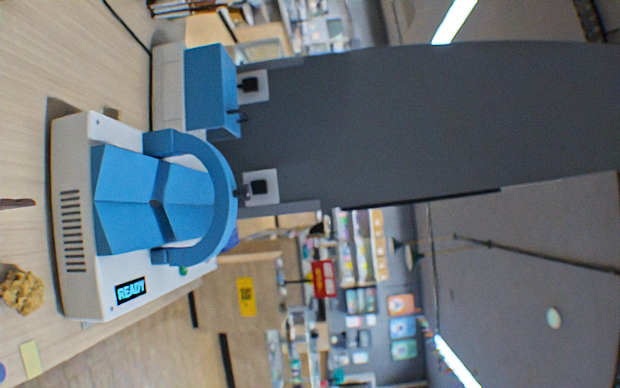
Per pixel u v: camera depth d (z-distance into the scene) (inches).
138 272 15.92
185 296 100.51
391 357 278.39
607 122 30.91
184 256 17.25
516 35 98.72
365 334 279.43
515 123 31.86
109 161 13.66
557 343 88.39
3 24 10.47
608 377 60.58
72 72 15.70
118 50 20.41
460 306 186.24
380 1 301.25
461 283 183.41
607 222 67.24
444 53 32.97
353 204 32.53
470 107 32.36
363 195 32.52
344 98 33.38
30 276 10.58
